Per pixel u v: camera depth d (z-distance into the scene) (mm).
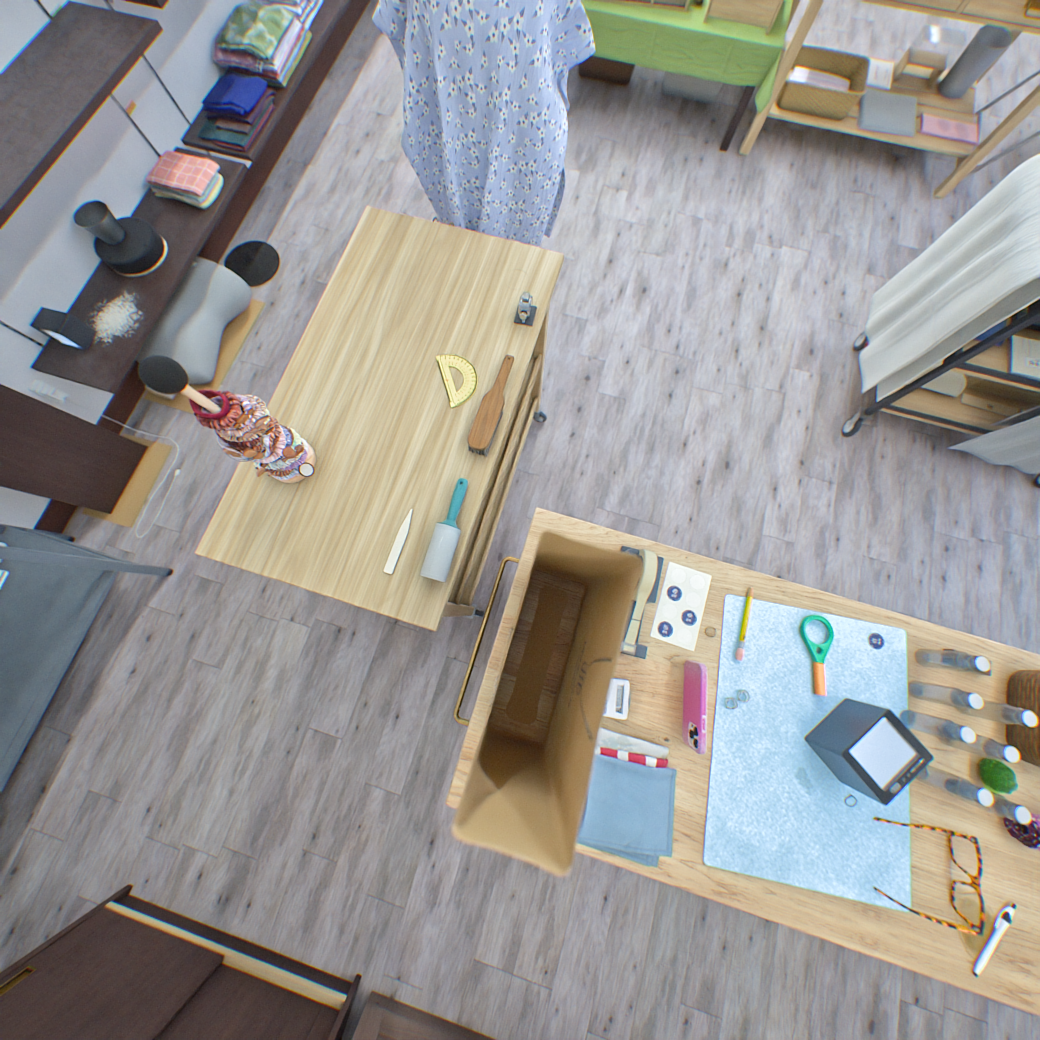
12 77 1222
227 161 1709
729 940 1392
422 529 861
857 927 654
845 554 1699
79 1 1349
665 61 1922
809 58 2026
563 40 950
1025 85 2320
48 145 1151
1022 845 679
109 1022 1054
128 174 1609
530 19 868
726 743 715
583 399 1871
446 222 1413
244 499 878
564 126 1073
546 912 1413
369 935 1400
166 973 1204
